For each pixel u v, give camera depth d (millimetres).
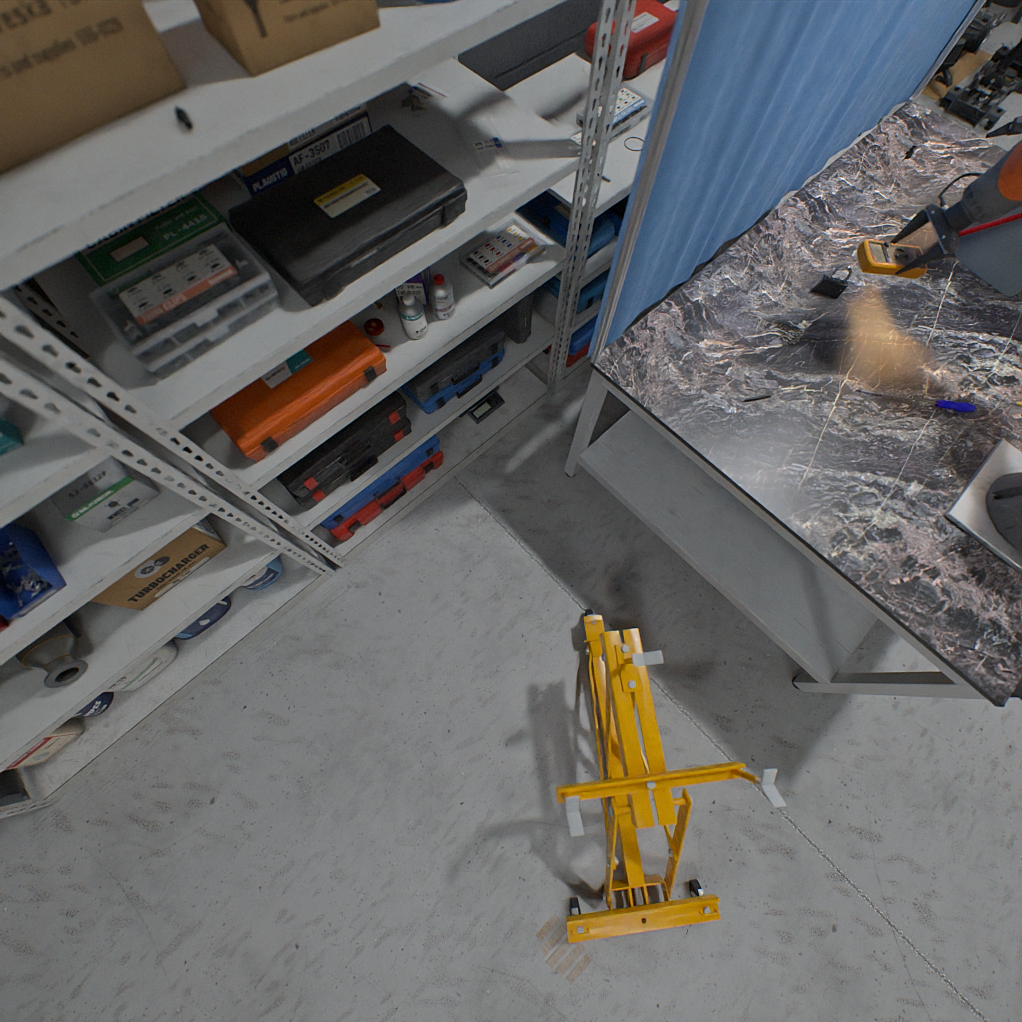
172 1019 1386
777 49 885
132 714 1612
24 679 1300
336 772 1627
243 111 650
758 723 1704
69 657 1261
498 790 1616
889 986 1441
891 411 1288
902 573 1126
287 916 1481
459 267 1410
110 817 1566
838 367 1337
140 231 982
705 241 1317
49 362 657
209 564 1425
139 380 893
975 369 1344
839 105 1351
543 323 1771
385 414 1408
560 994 1424
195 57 694
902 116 1755
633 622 1825
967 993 1437
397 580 1867
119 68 606
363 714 1693
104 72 600
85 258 953
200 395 884
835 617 1610
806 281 1450
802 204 1572
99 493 983
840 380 1321
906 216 1562
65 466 788
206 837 1552
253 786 1607
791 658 1787
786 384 1313
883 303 1425
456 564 1894
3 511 761
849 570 1126
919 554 1143
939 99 3048
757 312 1403
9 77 548
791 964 1458
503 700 1718
